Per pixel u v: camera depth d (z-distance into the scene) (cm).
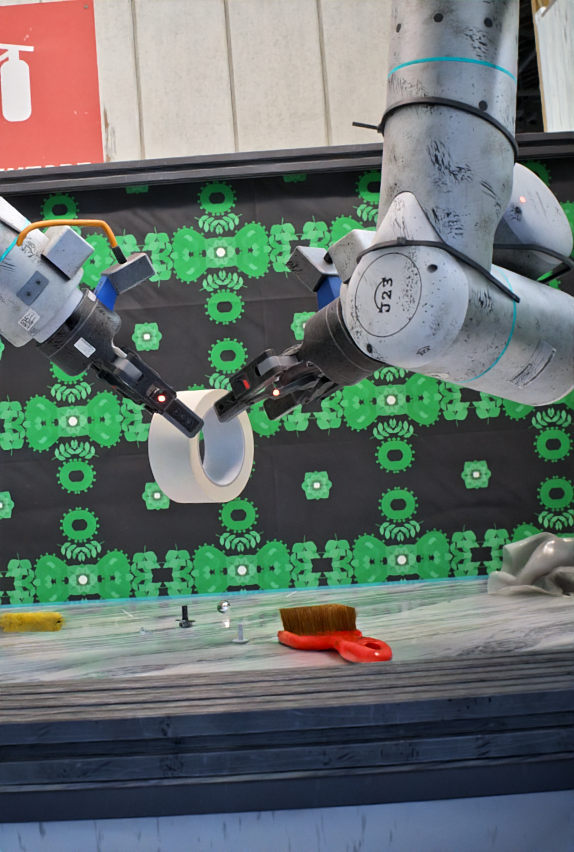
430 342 111.6
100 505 198.6
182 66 226.2
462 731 89.1
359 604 175.8
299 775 88.3
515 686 89.7
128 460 198.6
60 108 226.5
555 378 121.4
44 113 226.5
